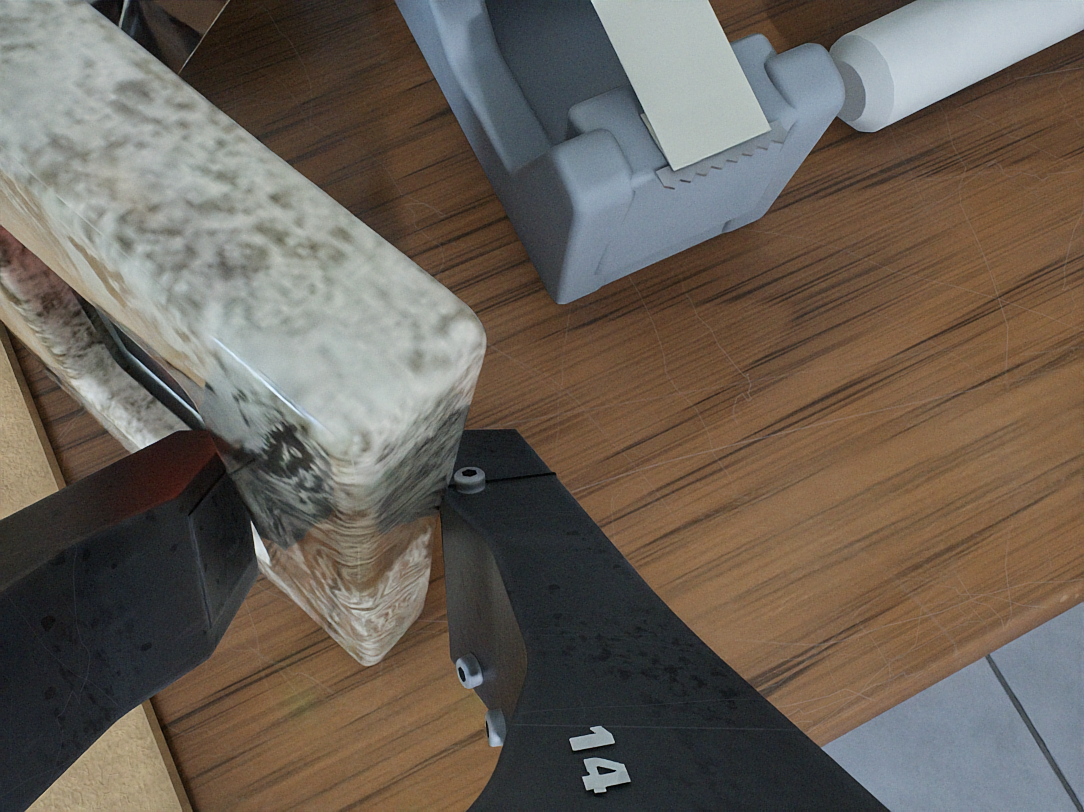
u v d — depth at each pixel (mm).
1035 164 193
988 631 163
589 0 185
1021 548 166
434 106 194
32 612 85
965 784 834
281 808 150
